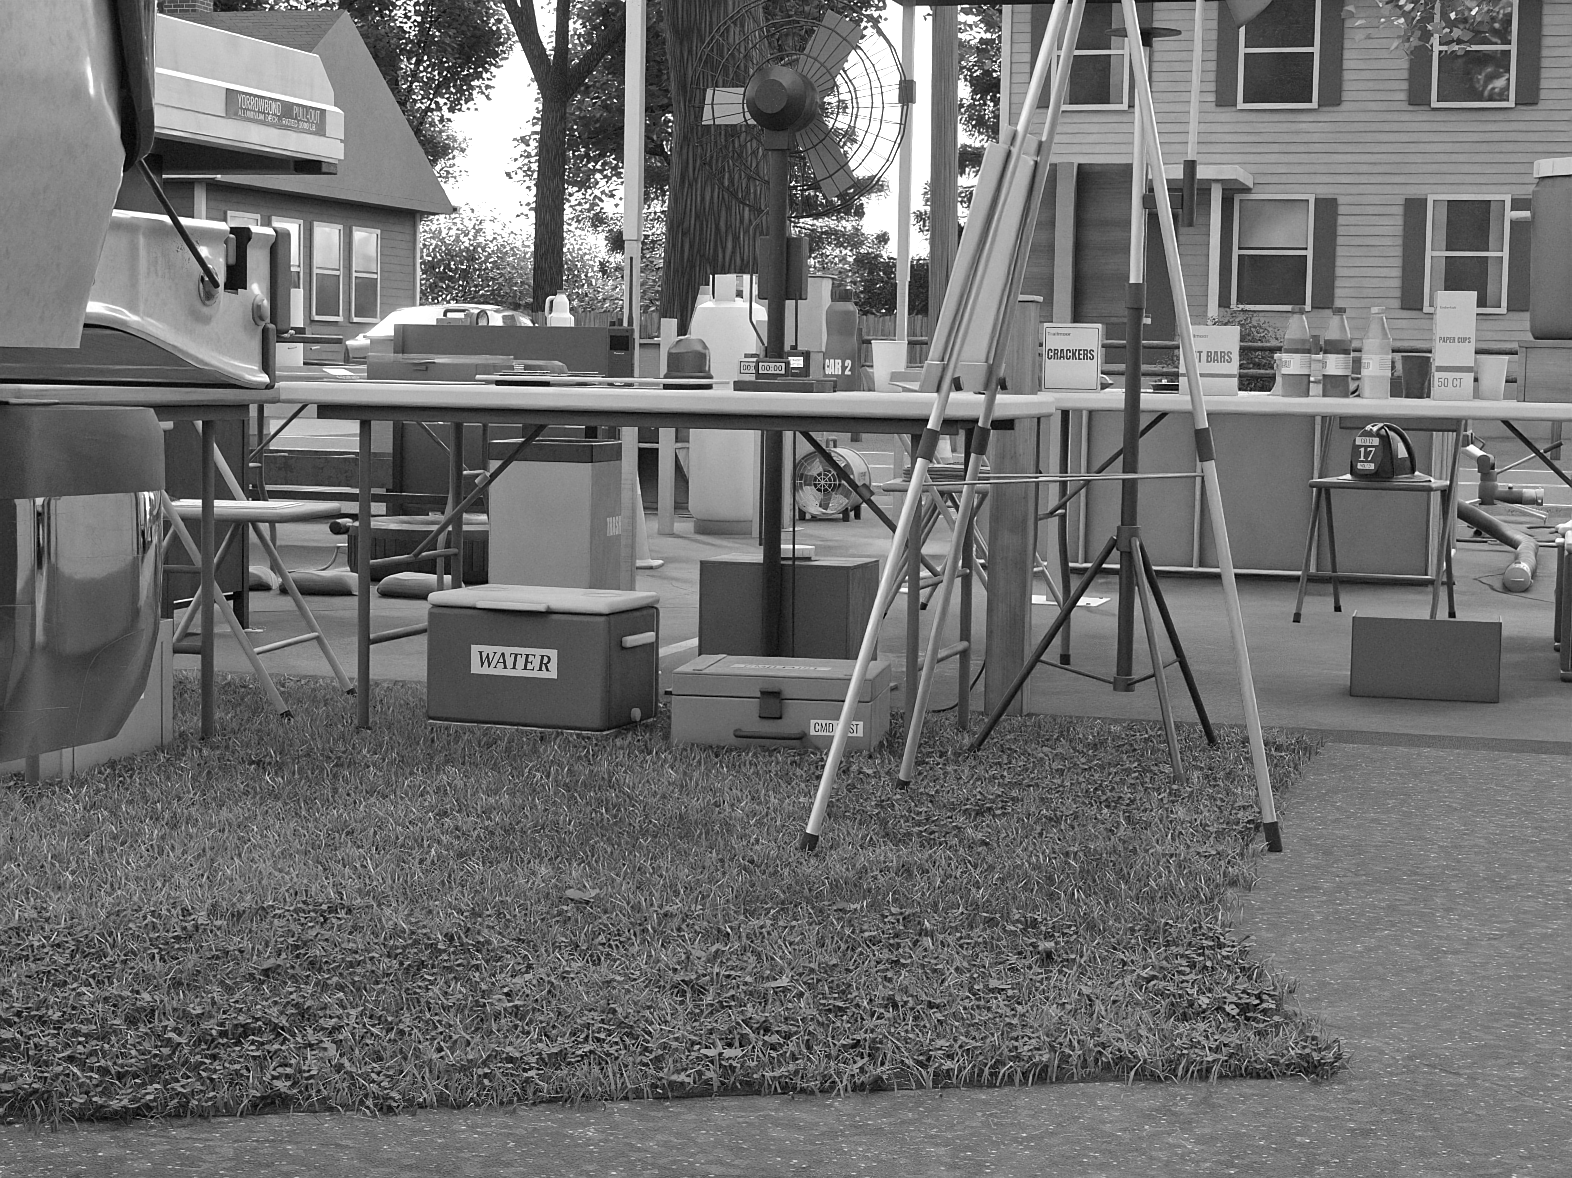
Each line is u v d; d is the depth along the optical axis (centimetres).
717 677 560.3
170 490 748.3
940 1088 304.0
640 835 462.5
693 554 1151.6
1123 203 935.1
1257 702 669.6
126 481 172.4
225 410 549.8
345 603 891.2
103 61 160.9
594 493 716.2
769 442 656.5
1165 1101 300.4
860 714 556.4
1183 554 1075.1
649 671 591.8
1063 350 682.3
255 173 281.1
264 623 819.4
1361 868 445.0
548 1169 270.7
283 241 228.3
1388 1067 317.0
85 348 211.7
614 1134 283.4
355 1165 270.8
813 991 349.5
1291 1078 311.2
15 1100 291.5
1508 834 481.0
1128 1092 303.8
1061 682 704.5
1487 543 1322.5
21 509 163.3
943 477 810.2
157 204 280.8
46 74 154.7
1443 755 580.2
